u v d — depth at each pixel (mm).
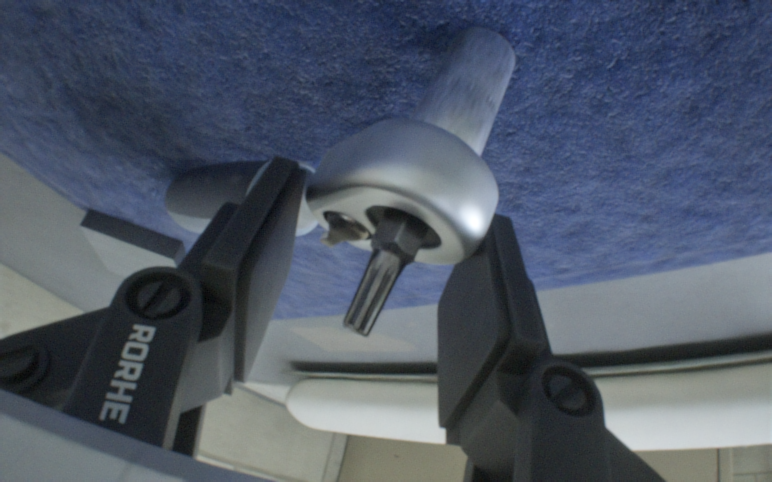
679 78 97
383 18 105
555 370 64
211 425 627
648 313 209
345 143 91
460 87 90
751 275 163
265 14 110
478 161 78
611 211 146
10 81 150
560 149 129
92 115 160
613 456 58
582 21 93
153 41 123
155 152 173
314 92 131
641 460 58
